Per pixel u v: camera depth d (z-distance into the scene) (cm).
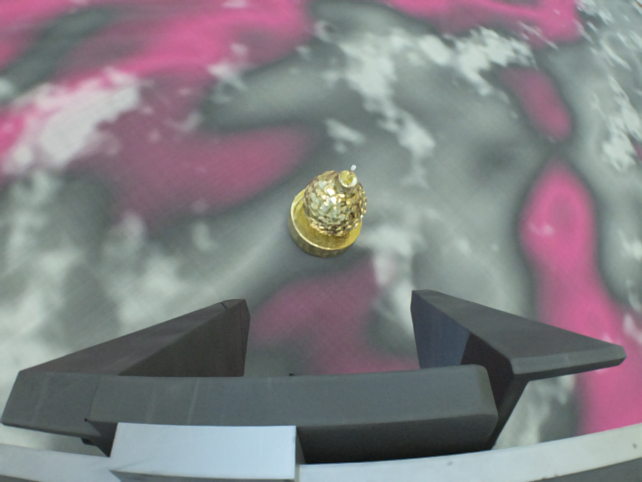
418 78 32.9
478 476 5.1
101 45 25.7
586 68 43.7
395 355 22.5
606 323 28.0
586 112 39.1
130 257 20.6
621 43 51.8
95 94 24.0
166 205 22.4
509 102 35.3
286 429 5.2
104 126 23.3
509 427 22.5
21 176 20.5
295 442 5.1
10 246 18.9
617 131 39.8
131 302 19.7
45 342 17.7
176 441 5.1
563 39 45.0
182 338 9.3
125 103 24.3
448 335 10.2
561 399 24.2
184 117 25.1
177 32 28.0
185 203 22.8
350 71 30.9
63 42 24.9
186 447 5.1
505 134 33.1
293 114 27.5
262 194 24.4
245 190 24.1
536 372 6.0
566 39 45.3
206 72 27.1
